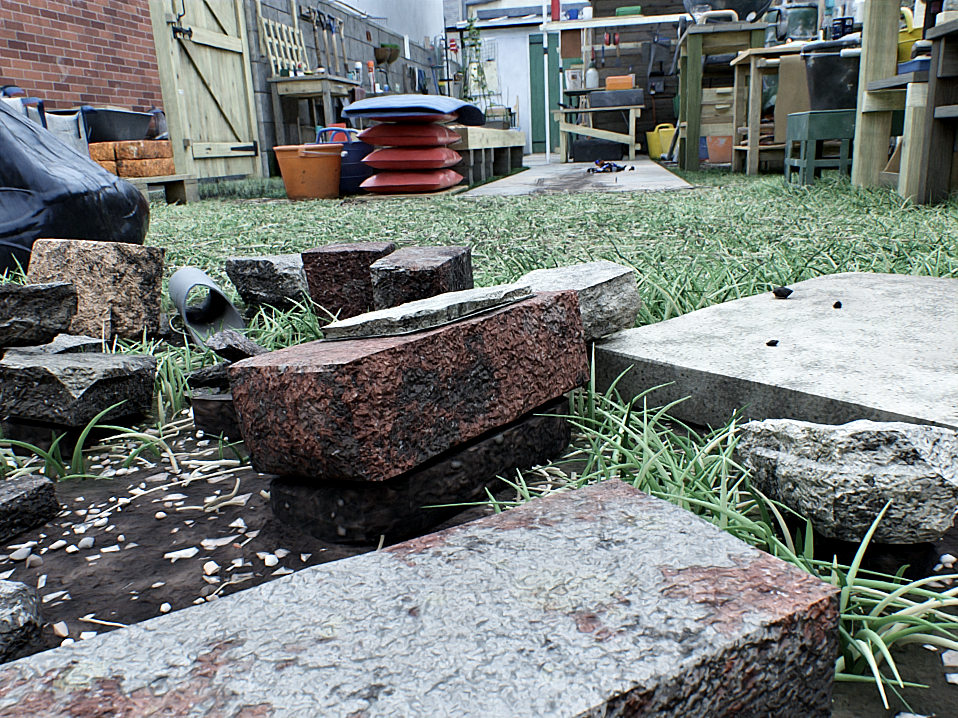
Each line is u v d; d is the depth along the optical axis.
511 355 0.441
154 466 0.502
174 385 0.641
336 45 7.755
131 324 0.802
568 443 0.508
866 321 0.614
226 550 0.389
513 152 5.723
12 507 0.410
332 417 0.361
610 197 2.597
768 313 0.656
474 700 0.181
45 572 0.375
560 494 0.288
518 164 5.739
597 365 0.584
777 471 0.356
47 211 1.149
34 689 0.195
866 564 0.333
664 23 8.553
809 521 0.313
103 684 0.194
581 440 0.512
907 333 0.574
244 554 0.384
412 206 2.618
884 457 0.316
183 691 0.190
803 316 0.640
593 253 1.351
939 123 1.607
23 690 0.195
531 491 0.440
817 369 0.497
